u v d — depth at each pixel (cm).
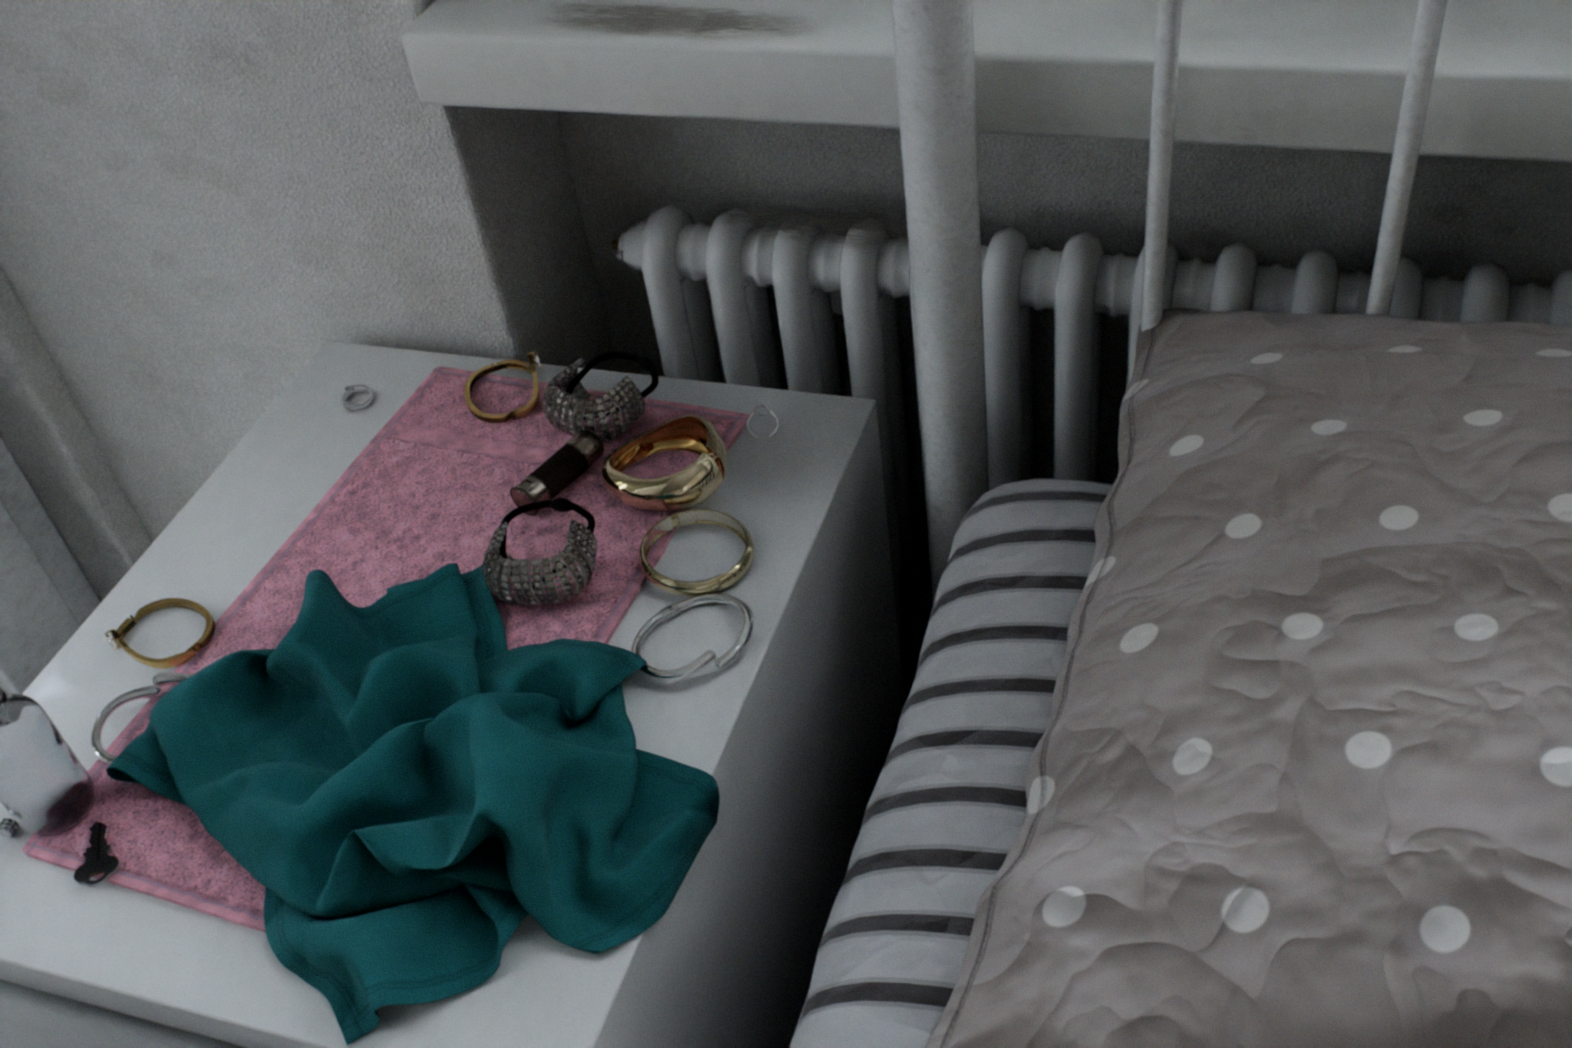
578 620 83.7
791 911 92.5
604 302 116.0
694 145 103.7
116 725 82.5
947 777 69.7
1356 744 53.8
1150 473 70.3
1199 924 52.4
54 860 75.7
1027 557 78.8
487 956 69.0
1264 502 64.7
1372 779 52.8
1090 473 106.8
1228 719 56.8
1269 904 51.7
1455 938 49.2
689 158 104.5
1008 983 54.8
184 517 94.9
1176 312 80.0
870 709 105.0
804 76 79.8
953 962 62.0
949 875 65.6
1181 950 52.3
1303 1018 49.8
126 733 81.5
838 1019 62.2
